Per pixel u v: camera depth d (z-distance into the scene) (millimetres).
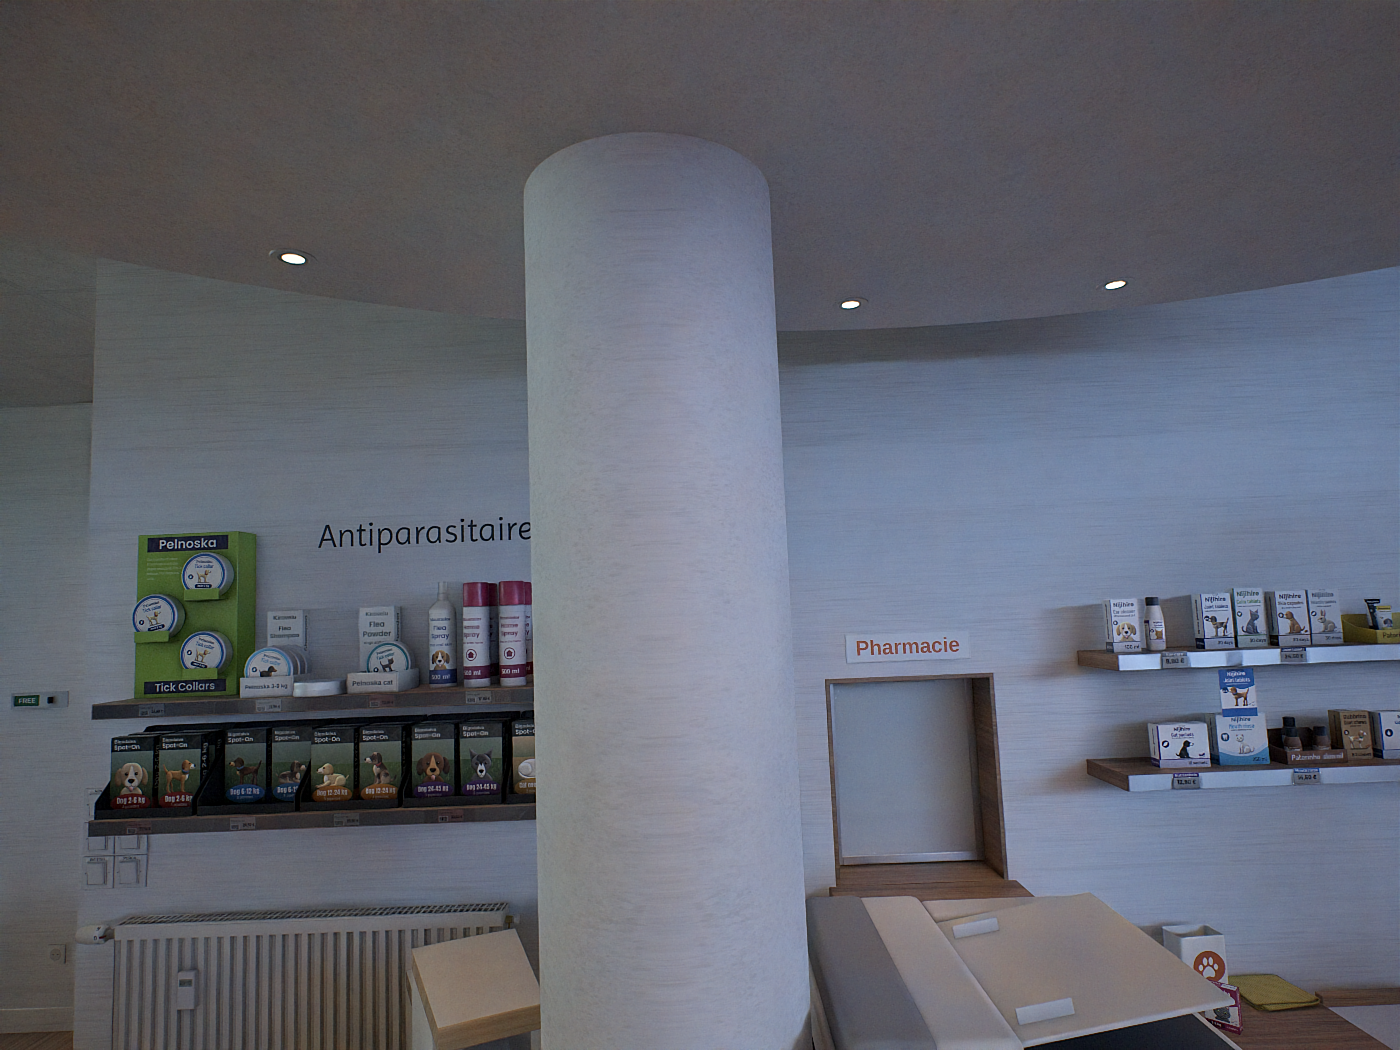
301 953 2042
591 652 1068
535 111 1060
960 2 897
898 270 1615
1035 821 2134
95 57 928
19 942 3591
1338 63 1029
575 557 1091
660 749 1036
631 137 1114
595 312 1103
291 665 1990
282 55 937
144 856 2146
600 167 1118
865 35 943
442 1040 1277
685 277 1104
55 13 860
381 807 1945
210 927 2045
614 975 1022
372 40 919
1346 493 2205
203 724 2170
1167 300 1843
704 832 1033
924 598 2192
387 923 2041
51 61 932
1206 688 2161
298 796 1966
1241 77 1049
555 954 1084
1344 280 2260
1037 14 921
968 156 1210
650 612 1052
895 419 2239
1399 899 2104
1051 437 2229
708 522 1078
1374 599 2097
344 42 920
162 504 2243
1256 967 2093
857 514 2216
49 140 1080
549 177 1163
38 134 1066
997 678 2170
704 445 1088
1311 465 2213
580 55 957
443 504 2233
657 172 1111
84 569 3744
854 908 1483
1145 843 2125
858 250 1516
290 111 1040
